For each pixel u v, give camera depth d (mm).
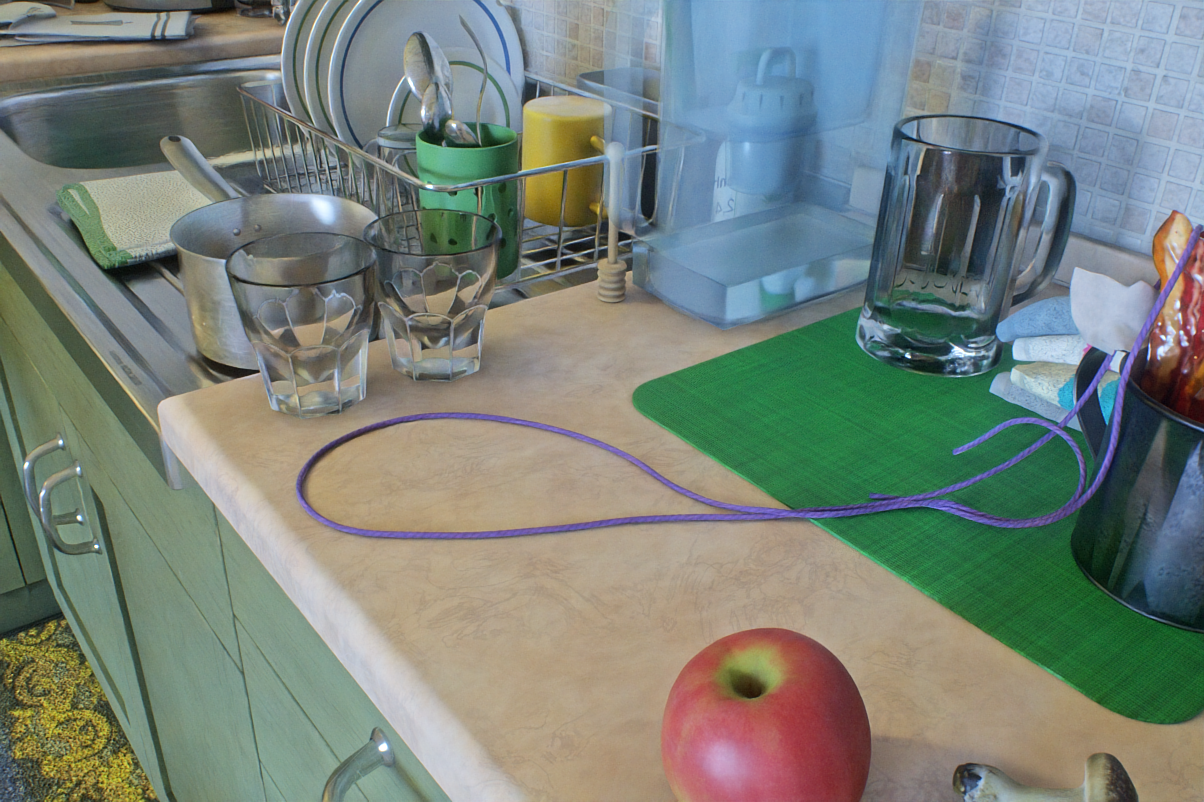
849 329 713
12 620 1718
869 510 523
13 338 1189
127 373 690
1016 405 627
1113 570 468
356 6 881
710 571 483
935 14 831
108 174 1073
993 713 412
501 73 948
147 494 823
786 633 352
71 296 792
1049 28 763
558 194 921
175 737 1119
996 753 394
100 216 933
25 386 1283
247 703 750
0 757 1496
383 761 516
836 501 533
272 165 1121
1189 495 431
